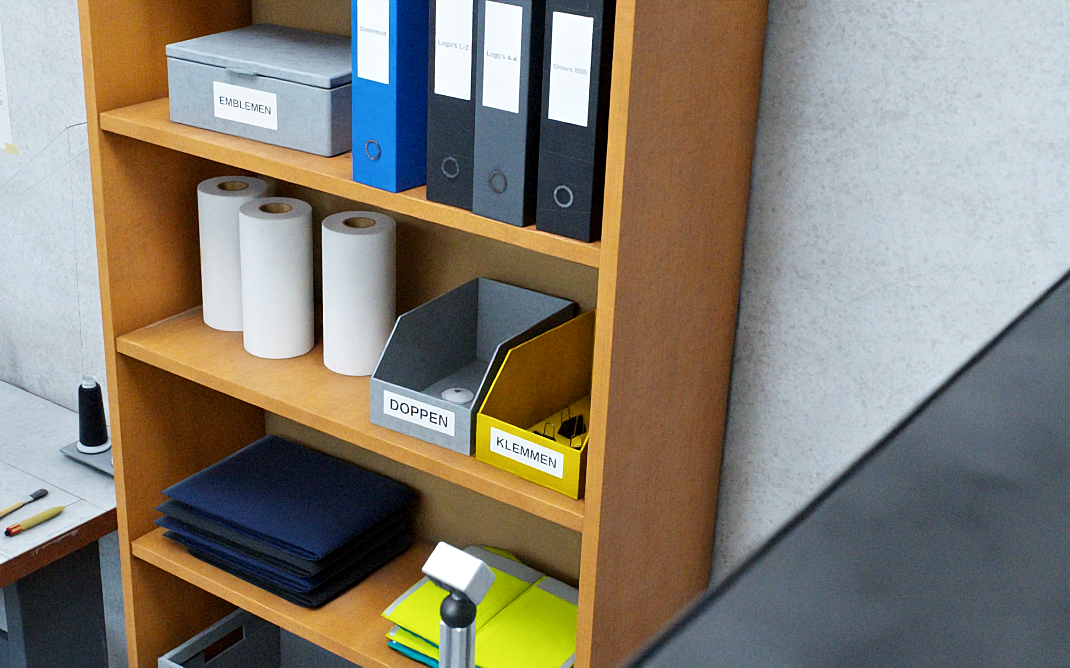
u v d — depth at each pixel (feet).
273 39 6.327
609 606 5.673
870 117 5.401
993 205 5.238
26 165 8.374
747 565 1.054
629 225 5.022
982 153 5.204
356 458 7.460
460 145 5.303
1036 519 1.115
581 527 5.495
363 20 5.359
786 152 5.637
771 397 6.007
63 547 7.509
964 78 5.160
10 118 8.328
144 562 7.308
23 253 8.645
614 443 5.351
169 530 7.175
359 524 6.873
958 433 1.242
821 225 5.646
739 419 6.129
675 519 5.971
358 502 7.031
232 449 7.627
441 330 6.376
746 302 5.939
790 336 5.871
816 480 6.004
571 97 4.965
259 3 6.896
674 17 4.907
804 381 5.896
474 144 5.268
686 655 0.936
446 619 3.563
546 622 6.347
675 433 5.758
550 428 6.090
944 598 1.010
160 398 7.105
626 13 4.709
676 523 5.989
